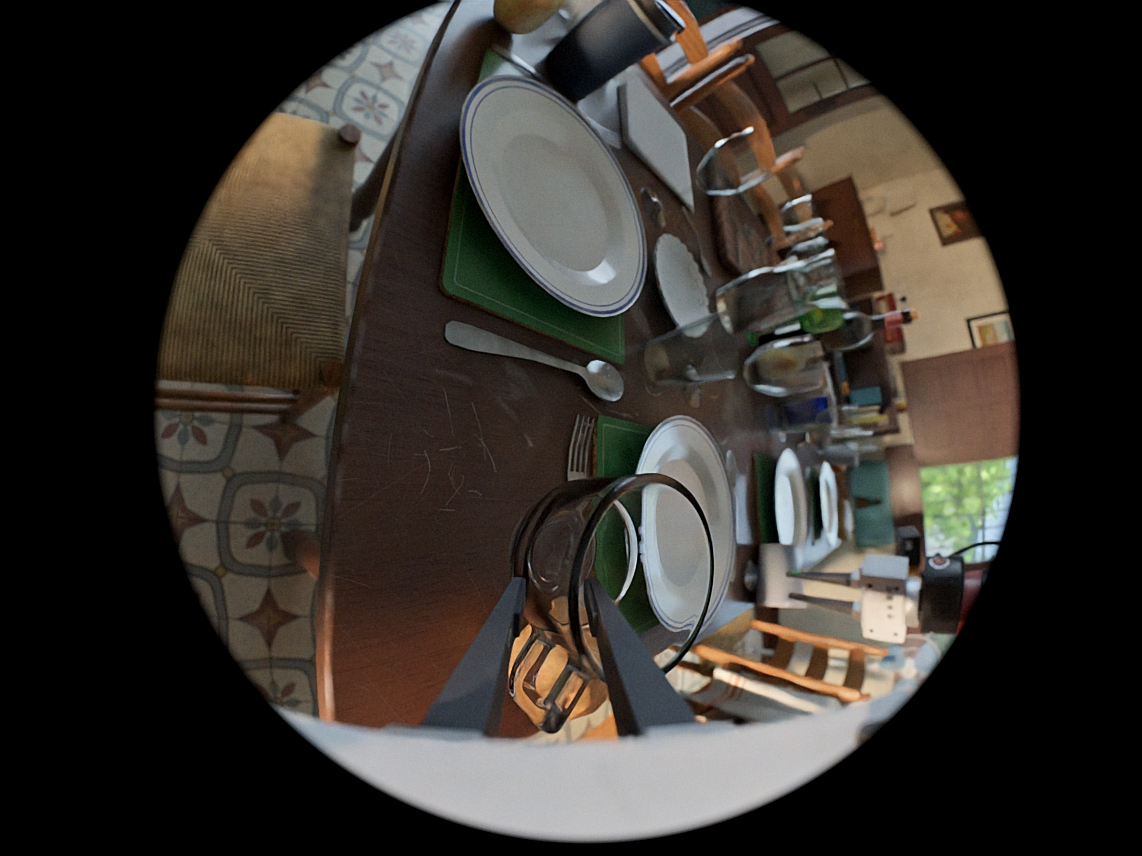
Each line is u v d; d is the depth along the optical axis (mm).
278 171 445
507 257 310
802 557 769
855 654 1087
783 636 1261
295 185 462
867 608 449
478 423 273
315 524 781
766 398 808
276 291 438
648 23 327
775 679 825
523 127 337
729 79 827
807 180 2669
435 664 221
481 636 98
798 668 2481
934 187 2308
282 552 721
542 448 315
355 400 213
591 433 364
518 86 322
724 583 471
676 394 504
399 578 215
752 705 705
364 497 209
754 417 728
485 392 282
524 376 312
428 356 252
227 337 390
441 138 282
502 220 287
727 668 890
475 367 278
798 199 1392
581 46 368
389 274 239
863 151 2325
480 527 262
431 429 246
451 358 265
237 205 405
